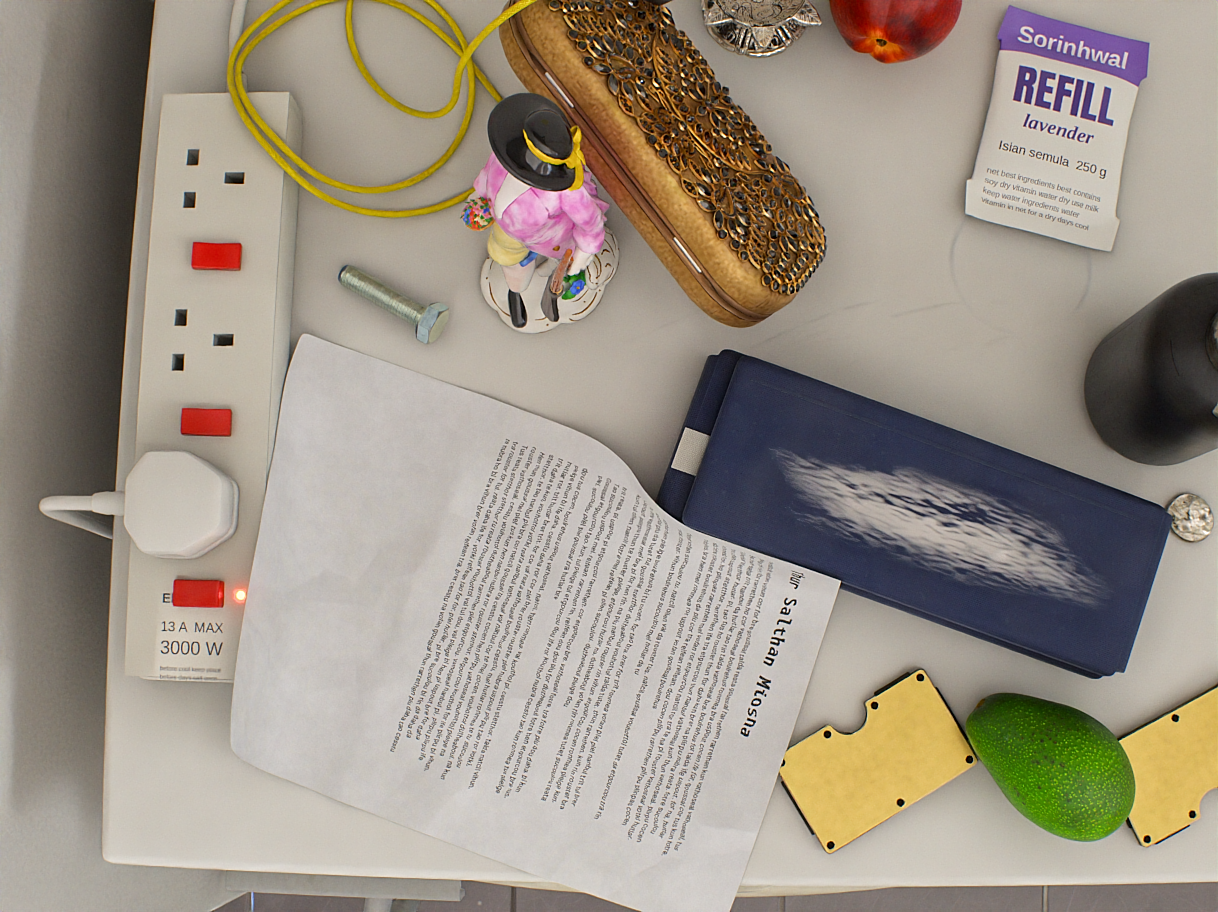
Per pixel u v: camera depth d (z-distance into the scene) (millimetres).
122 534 761
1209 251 772
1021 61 775
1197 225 774
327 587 756
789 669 747
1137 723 743
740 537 714
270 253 745
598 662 749
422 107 787
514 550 757
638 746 744
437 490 760
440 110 746
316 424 763
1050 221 768
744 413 720
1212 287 644
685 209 675
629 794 742
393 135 786
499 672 750
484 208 668
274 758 741
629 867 737
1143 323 664
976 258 773
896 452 717
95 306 890
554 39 659
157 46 794
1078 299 770
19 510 782
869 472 716
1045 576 708
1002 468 715
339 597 755
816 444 718
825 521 713
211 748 747
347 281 765
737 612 751
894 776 735
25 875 785
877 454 717
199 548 711
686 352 769
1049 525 712
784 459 717
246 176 750
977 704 726
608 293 773
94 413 893
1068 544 710
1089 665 704
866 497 715
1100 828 686
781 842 738
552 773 743
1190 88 784
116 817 744
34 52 779
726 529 714
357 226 780
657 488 761
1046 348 767
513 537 758
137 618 723
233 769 746
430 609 753
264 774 746
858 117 783
